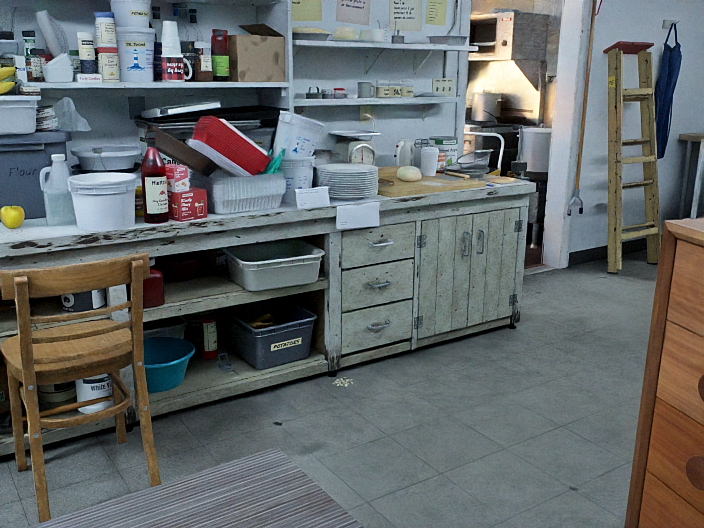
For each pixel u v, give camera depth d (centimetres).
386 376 315.9
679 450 105.5
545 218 494.5
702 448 101.1
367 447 256.8
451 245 335.6
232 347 318.6
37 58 259.2
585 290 442.8
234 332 312.2
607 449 257.5
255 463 111.6
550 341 359.0
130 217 245.8
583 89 463.7
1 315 251.3
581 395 300.0
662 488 109.7
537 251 536.0
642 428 112.3
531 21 562.9
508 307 368.4
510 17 554.0
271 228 278.8
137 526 96.1
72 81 263.8
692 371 101.9
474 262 346.8
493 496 228.3
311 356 316.4
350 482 235.0
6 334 234.0
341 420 276.1
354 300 310.5
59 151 252.8
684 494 105.2
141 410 220.6
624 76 483.9
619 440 263.9
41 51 259.6
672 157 537.1
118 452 251.3
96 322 242.1
